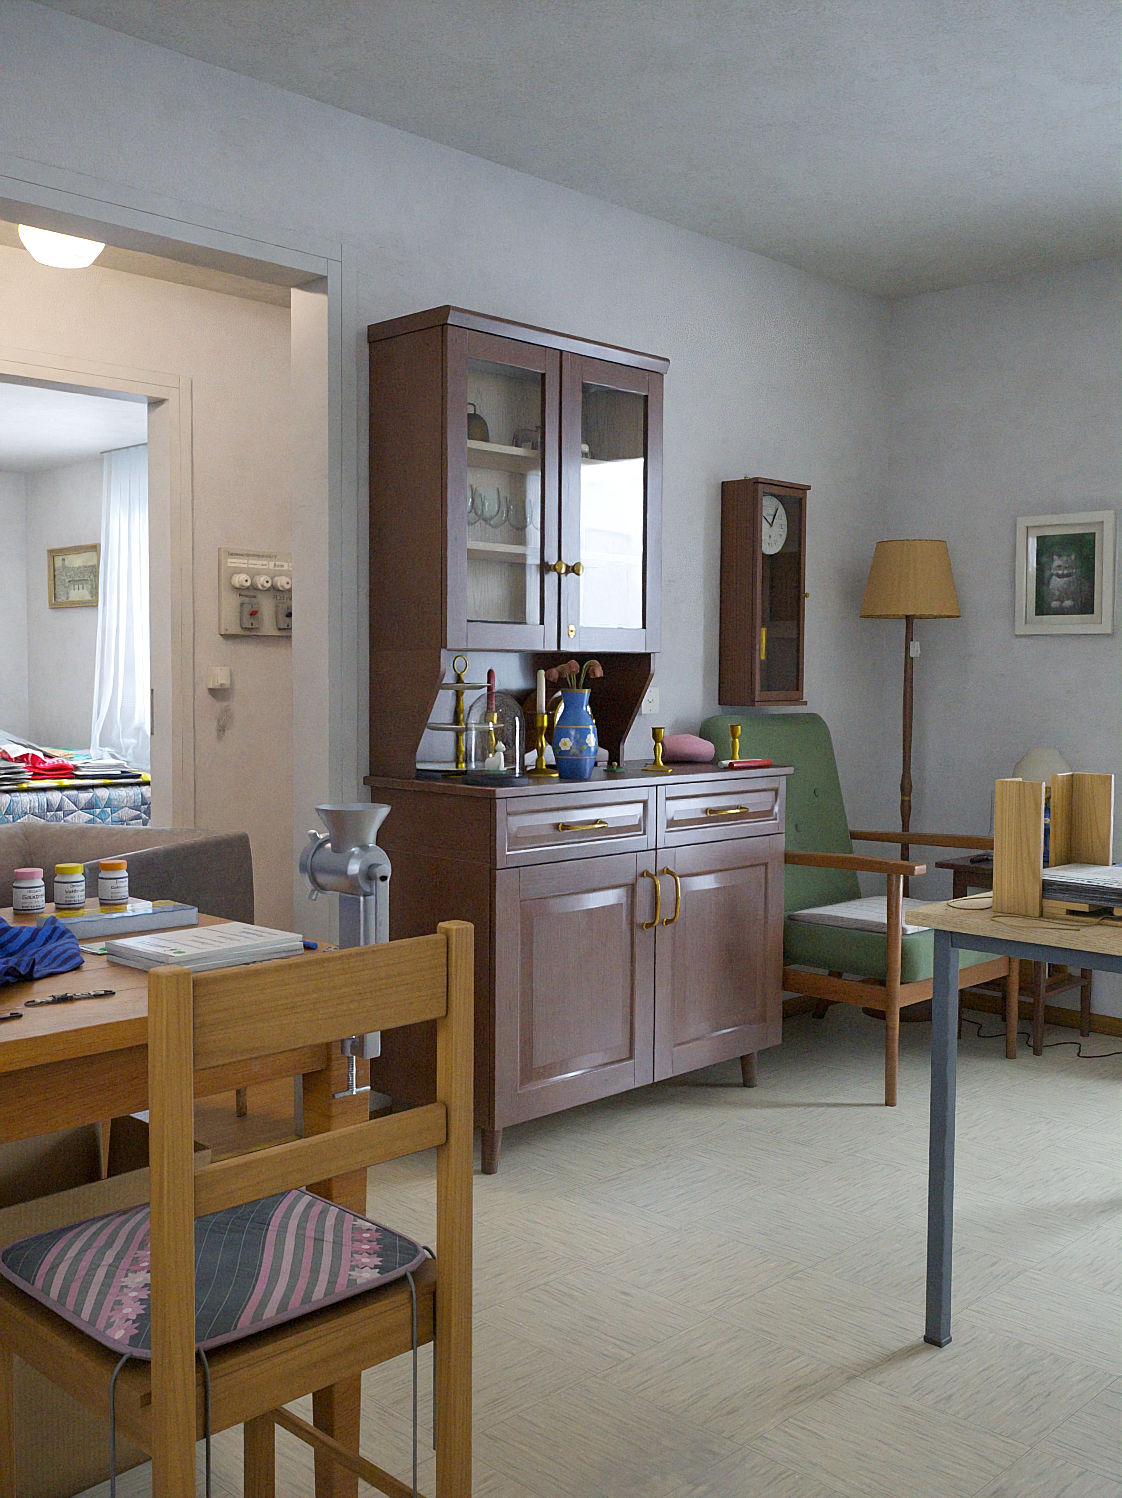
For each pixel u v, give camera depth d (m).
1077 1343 2.441
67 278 4.550
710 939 3.680
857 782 4.964
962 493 4.816
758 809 3.801
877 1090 3.908
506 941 3.163
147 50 2.960
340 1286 1.524
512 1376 2.314
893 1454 2.091
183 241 3.026
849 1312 2.553
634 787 3.449
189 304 4.860
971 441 4.787
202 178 3.063
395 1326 1.553
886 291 4.863
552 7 2.793
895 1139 3.499
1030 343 4.630
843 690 4.878
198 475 4.913
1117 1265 2.764
